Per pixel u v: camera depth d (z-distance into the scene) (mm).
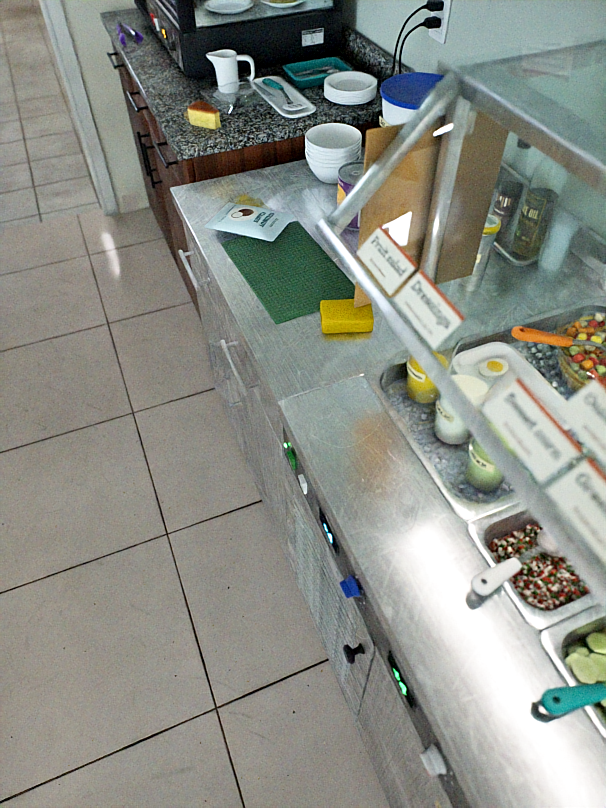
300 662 1513
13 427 2040
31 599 1634
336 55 1872
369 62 1757
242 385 1140
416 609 735
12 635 1569
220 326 1420
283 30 1718
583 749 632
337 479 864
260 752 1382
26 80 4083
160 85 1734
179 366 2224
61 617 1599
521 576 803
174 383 2167
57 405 2104
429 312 626
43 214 2941
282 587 1646
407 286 656
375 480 862
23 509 1824
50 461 1943
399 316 649
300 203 1367
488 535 820
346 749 1383
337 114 1587
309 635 1558
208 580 1663
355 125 1613
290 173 1460
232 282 1175
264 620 1586
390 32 1658
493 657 696
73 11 2284
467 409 563
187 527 1774
